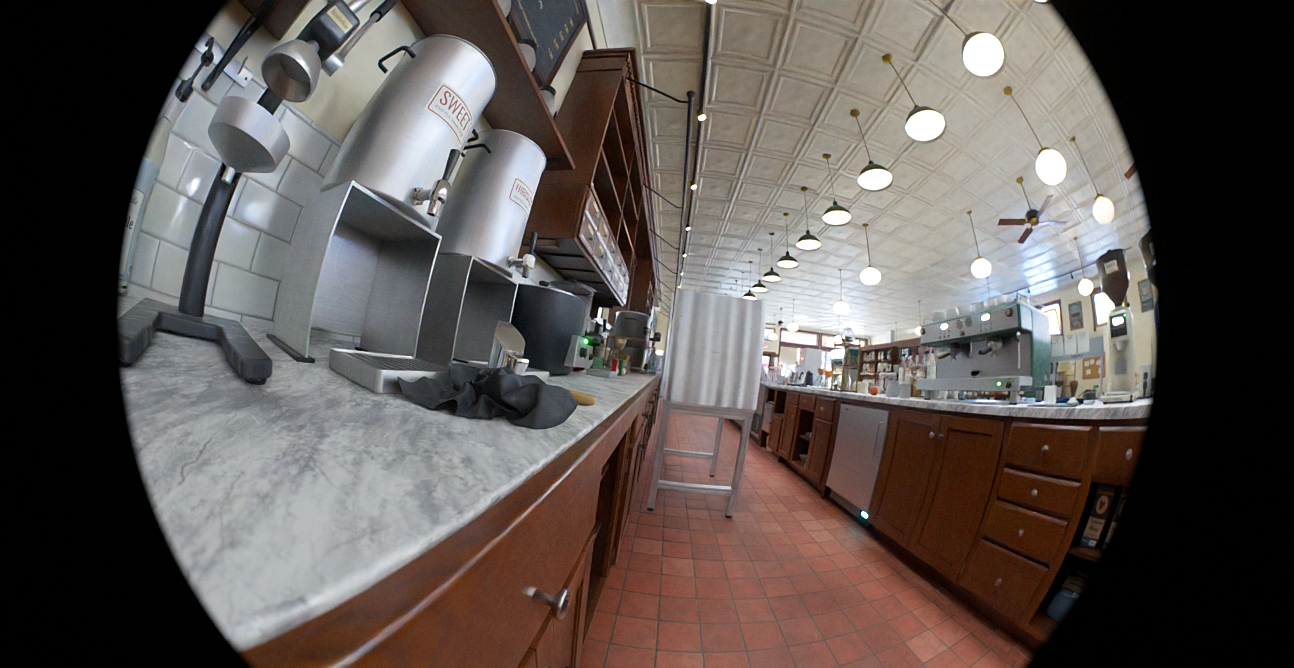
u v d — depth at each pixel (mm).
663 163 3615
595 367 1525
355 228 359
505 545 84
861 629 480
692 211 4768
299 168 262
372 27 252
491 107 745
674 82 2242
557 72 1179
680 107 2581
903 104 1563
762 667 444
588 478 216
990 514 405
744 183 3709
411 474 102
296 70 79
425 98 285
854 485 1498
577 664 340
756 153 3039
